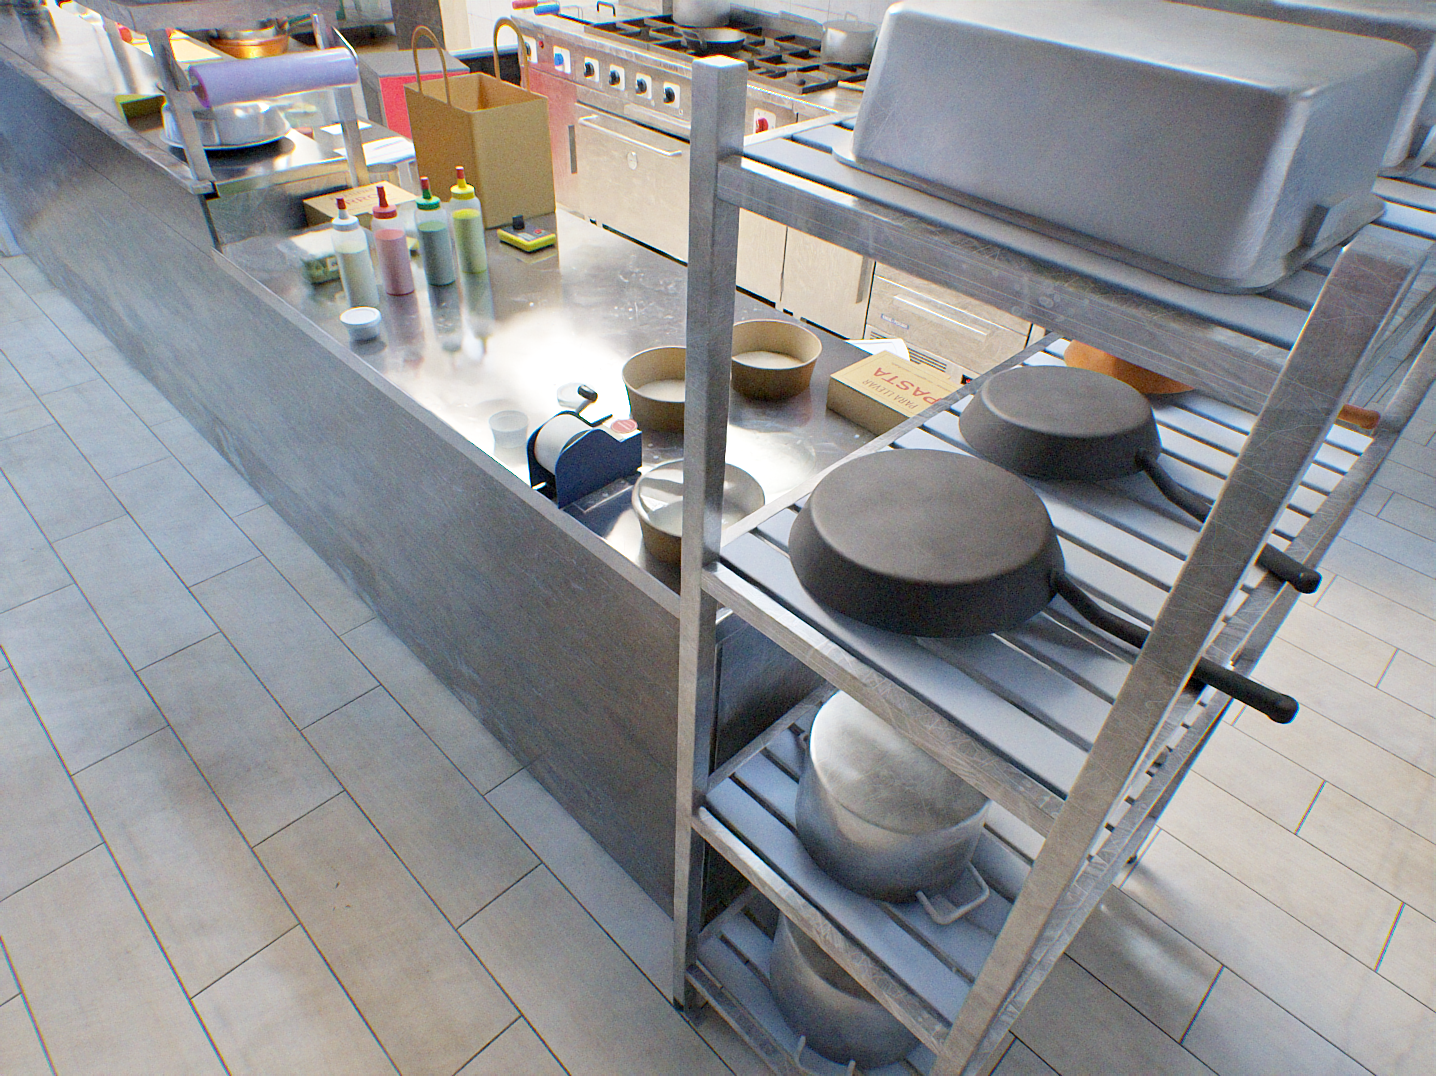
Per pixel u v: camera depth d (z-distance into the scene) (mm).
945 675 811
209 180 1828
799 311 3374
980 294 548
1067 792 720
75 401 2991
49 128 2474
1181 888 1815
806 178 638
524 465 1334
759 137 695
